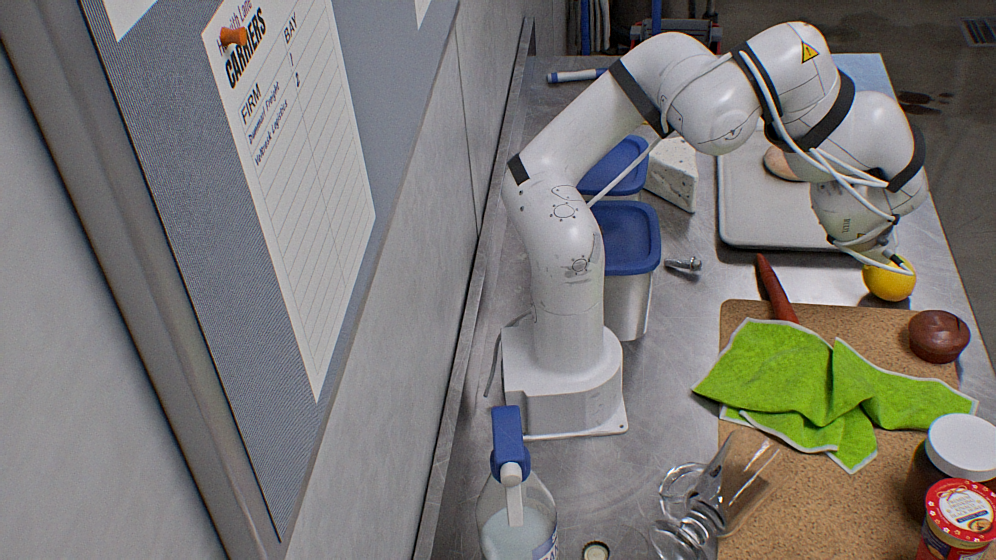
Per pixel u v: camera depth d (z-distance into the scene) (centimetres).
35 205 34.0
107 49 34.0
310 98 54.9
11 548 33.1
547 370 112.1
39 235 34.3
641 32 317.2
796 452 110.3
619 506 107.1
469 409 115.7
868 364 117.9
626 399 118.6
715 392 116.6
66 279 36.0
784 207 143.9
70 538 36.6
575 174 109.9
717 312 128.8
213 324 43.2
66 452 36.2
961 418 98.4
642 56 103.8
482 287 124.0
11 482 33.0
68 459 36.4
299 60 53.0
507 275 137.5
